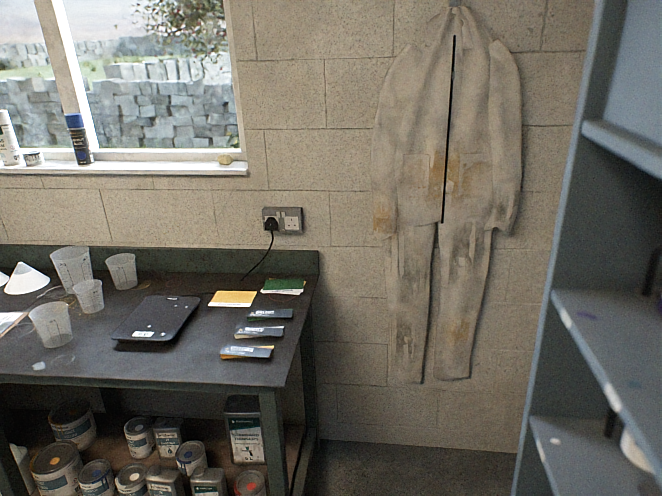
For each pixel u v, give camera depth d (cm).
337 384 212.9
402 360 199.4
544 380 102.3
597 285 91.9
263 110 166.1
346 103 161.9
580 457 95.9
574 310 85.9
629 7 71.0
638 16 68.3
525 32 147.3
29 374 137.5
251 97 164.8
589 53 77.2
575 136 81.9
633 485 90.1
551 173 164.0
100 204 188.7
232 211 183.4
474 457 215.7
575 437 100.4
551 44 147.9
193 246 192.0
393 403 213.8
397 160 162.1
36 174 186.5
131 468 178.8
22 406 240.8
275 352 142.6
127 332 149.5
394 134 158.6
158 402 229.8
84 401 206.8
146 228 191.0
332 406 218.4
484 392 205.4
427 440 220.5
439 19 144.5
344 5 149.8
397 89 153.0
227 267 189.7
